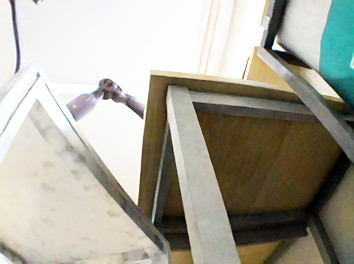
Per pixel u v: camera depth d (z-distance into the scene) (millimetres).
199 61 2105
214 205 313
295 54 510
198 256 268
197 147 400
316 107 375
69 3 1730
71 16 1800
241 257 911
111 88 974
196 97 547
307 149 727
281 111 571
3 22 1671
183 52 2123
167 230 785
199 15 1945
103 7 1806
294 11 465
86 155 426
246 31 1772
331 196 853
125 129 2498
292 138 692
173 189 748
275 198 845
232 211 850
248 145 686
